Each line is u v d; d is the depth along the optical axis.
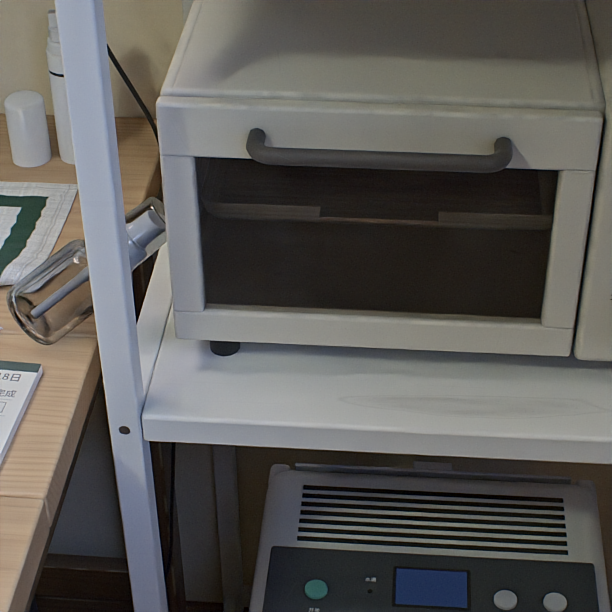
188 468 1.489
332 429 0.896
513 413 0.903
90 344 0.951
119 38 1.176
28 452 0.862
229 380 0.933
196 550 1.569
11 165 1.150
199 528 1.546
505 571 1.106
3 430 0.868
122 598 1.544
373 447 0.903
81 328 0.966
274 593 1.089
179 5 1.152
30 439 0.872
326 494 1.184
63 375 0.924
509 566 1.110
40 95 1.128
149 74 1.195
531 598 1.082
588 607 1.074
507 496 1.180
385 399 0.916
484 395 0.918
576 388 0.923
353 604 1.079
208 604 1.617
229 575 1.549
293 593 1.089
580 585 1.093
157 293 1.016
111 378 0.884
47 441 0.870
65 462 0.877
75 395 0.907
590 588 1.090
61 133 1.134
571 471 1.443
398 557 1.120
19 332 0.964
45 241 1.052
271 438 0.906
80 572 1.523
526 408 0.907
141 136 1.187
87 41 0.736
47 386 0.914
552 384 0.927
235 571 1.544
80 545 1.581
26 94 1.127
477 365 0.944
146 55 1.184
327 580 1.100
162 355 0.956
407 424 0.895
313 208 0.906
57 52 1.087
